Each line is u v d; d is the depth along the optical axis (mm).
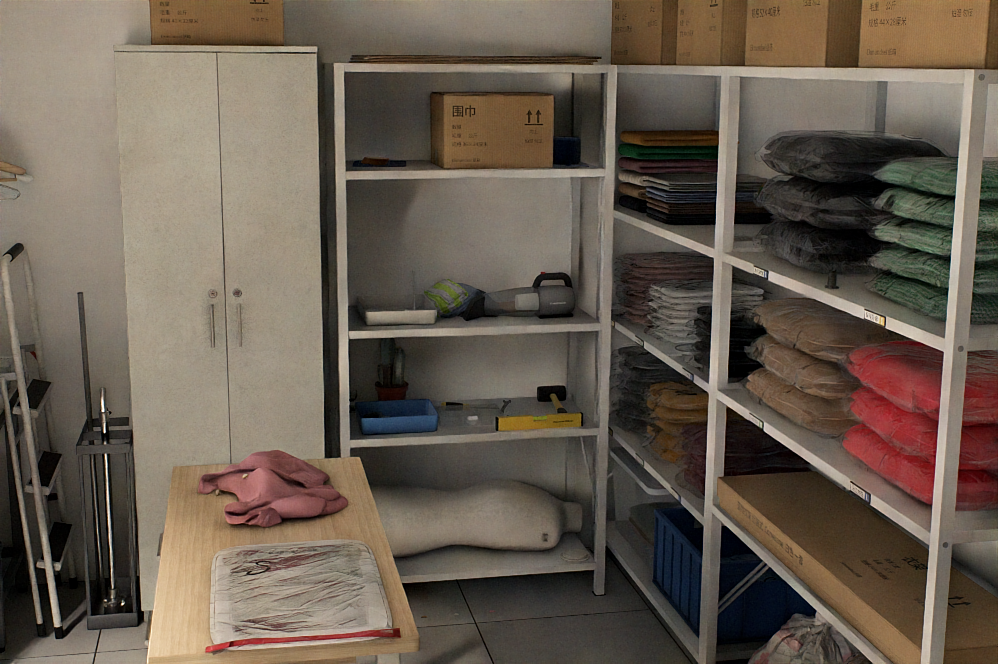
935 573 2499
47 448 4529
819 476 3657
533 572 4486
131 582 4487
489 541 4535
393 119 4545
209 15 4000
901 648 2655
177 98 3957
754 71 3280
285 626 2239
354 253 4608
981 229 2506
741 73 3363
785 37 3152
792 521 3297
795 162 3156
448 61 4081
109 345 4503
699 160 4678
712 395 3644
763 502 3438
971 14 2420
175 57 3934
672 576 4168
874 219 3082
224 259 4078
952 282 2407
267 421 4203
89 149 4366
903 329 2589
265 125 4024
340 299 4172
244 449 4206
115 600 4301
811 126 4011
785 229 3282
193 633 2240
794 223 3288
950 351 2421
